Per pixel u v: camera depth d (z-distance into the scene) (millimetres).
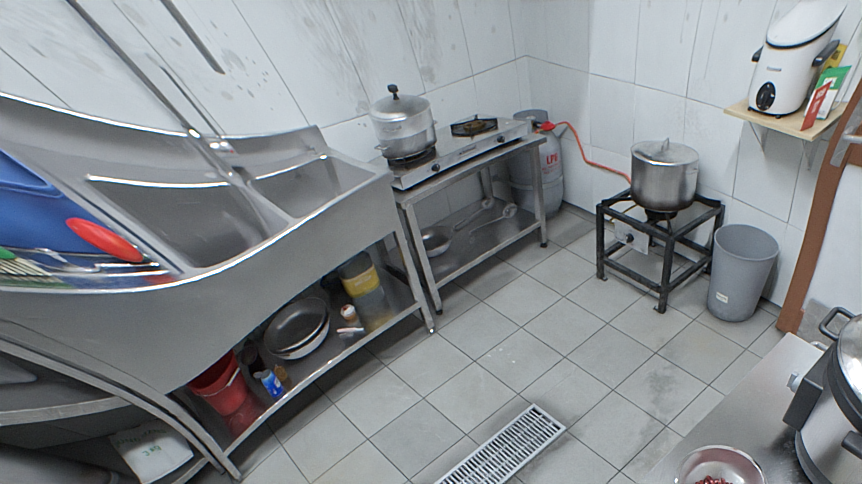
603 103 2160
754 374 1062
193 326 1393
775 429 984
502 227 2509
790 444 964
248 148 1698
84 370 1563
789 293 2100
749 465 877
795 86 1425
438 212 2588
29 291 1238
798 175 1778
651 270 2542
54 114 1553
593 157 2521
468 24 2014
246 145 1694
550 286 2498
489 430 2034
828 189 1584
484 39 2078
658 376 2158
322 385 2203
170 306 1329
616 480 1889
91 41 1555
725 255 2033
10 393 1492
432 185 1883
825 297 1986
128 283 1294
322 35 1738
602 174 2576
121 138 1590
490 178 2598
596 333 2310
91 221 1326
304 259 1588
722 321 2327
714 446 889
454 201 2617
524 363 2225
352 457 1985
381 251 2394
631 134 2225
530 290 2487
